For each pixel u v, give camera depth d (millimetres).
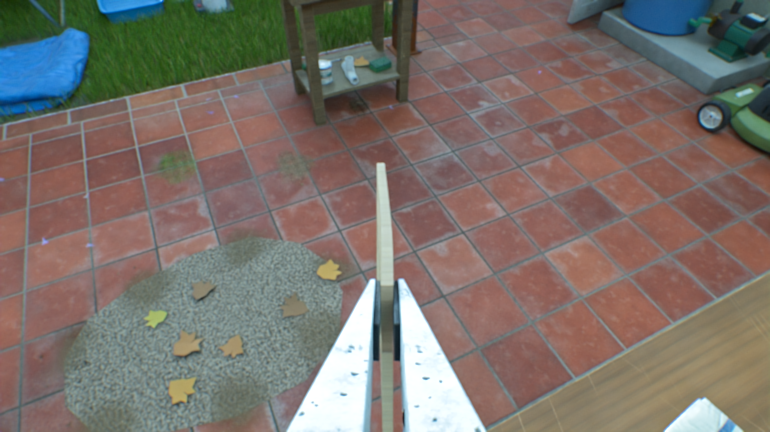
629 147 1972
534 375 1296
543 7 2860
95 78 2151
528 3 2893
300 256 1554
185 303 1426
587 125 2069
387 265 154
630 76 2348
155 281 1475
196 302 1429
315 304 1432
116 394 1237
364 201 1730
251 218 1663
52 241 1577
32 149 1888
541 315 1423
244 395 1241
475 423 82
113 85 2131
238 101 2138
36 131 1966
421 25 2673
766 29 2126
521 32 2638
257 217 1667
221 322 1385
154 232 1613
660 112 2146
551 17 2773
